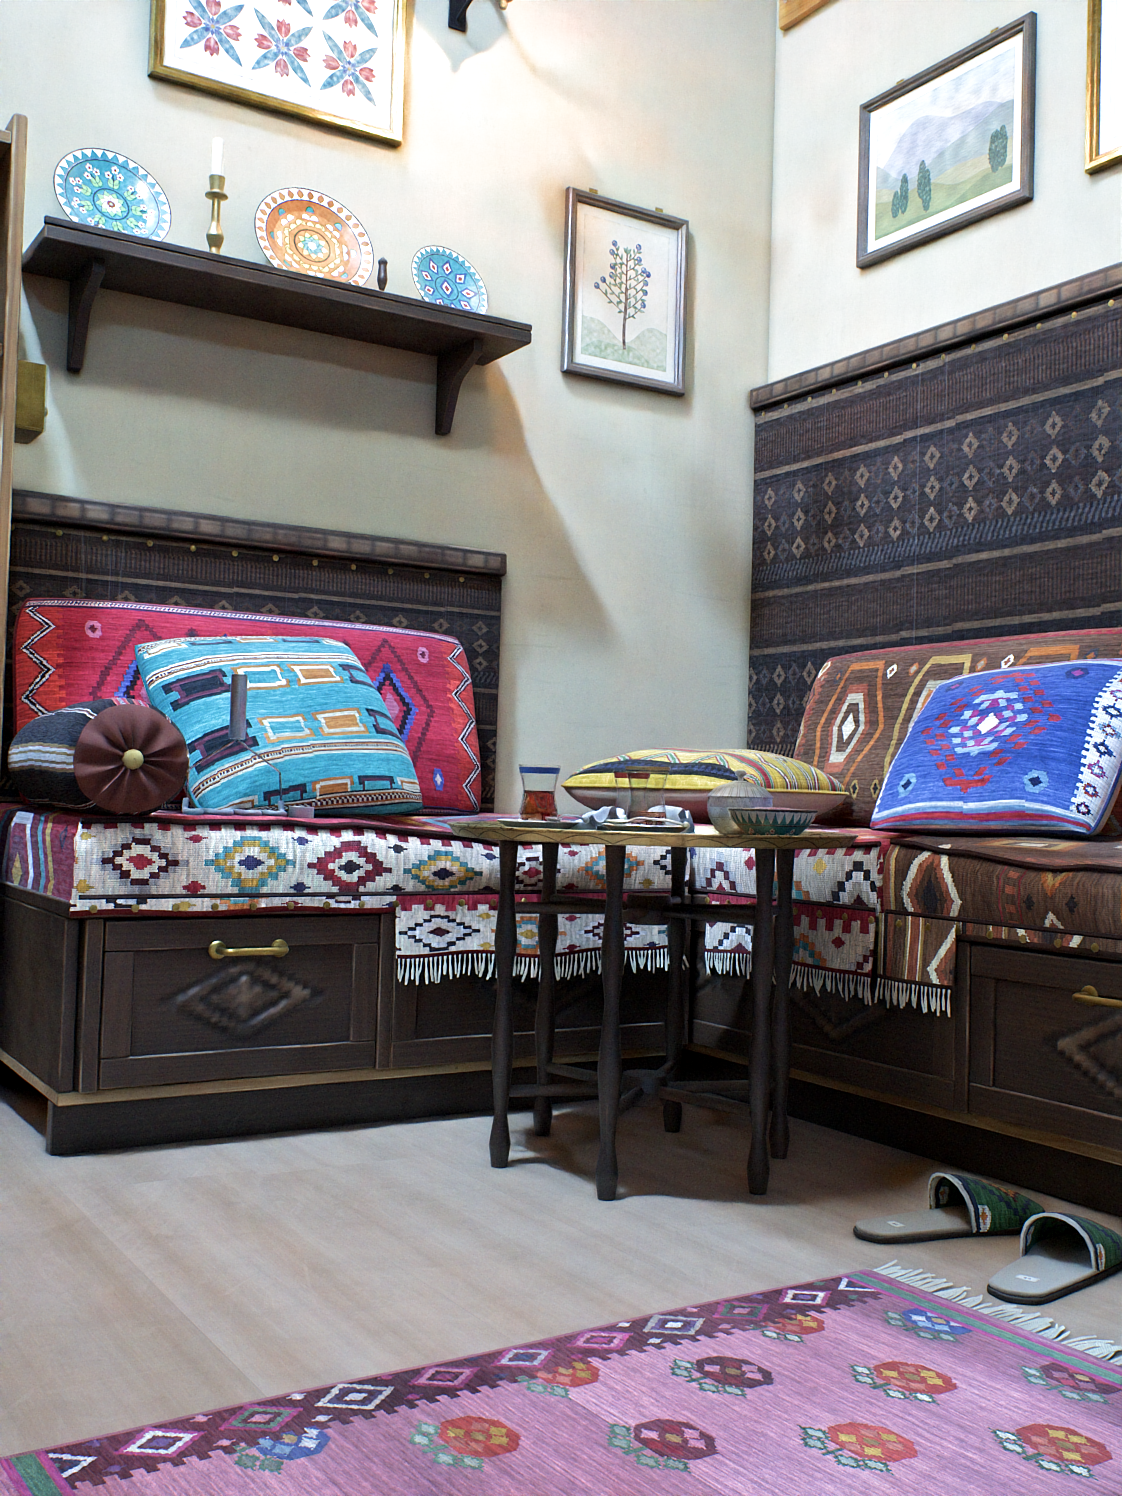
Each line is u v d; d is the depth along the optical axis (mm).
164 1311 1393
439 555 2967
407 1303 1433
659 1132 2199
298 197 2837
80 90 2669
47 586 2577
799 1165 2023
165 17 2746
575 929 2340
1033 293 2764
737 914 1912
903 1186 1927
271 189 2859
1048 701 2354
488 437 3105
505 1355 1291
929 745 2461
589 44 3258
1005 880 1920
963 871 1985
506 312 3133
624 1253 1610
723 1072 2479
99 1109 1997
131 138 2716
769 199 3525
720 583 3426
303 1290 1462
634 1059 2463
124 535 2650
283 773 2351
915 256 3116
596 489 3247
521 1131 2180
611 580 3264
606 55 3282
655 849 2435
